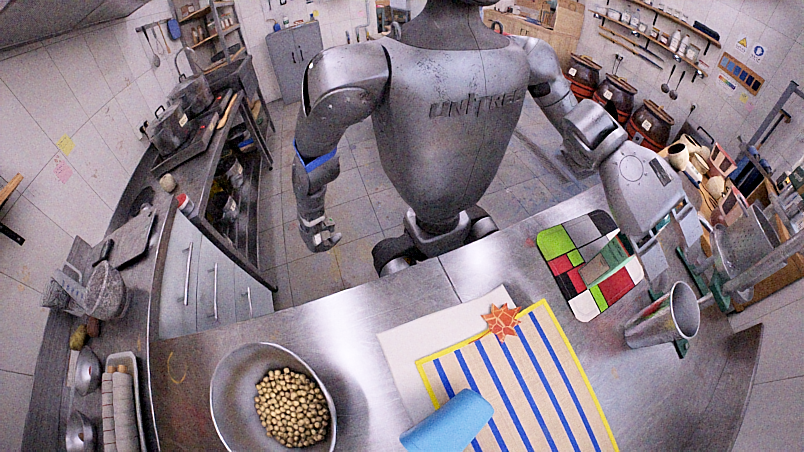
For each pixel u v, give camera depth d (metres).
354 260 1.302
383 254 0.538
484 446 0.202
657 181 0.148
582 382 0.236
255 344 0.210
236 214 1.259
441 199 0.365
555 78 0.284
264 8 1.663
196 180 0.698
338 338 0.298
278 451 0.168
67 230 0.232
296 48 2.014
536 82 0.294
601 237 0.382
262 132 1.788
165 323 0.329
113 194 0.512
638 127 1.495
